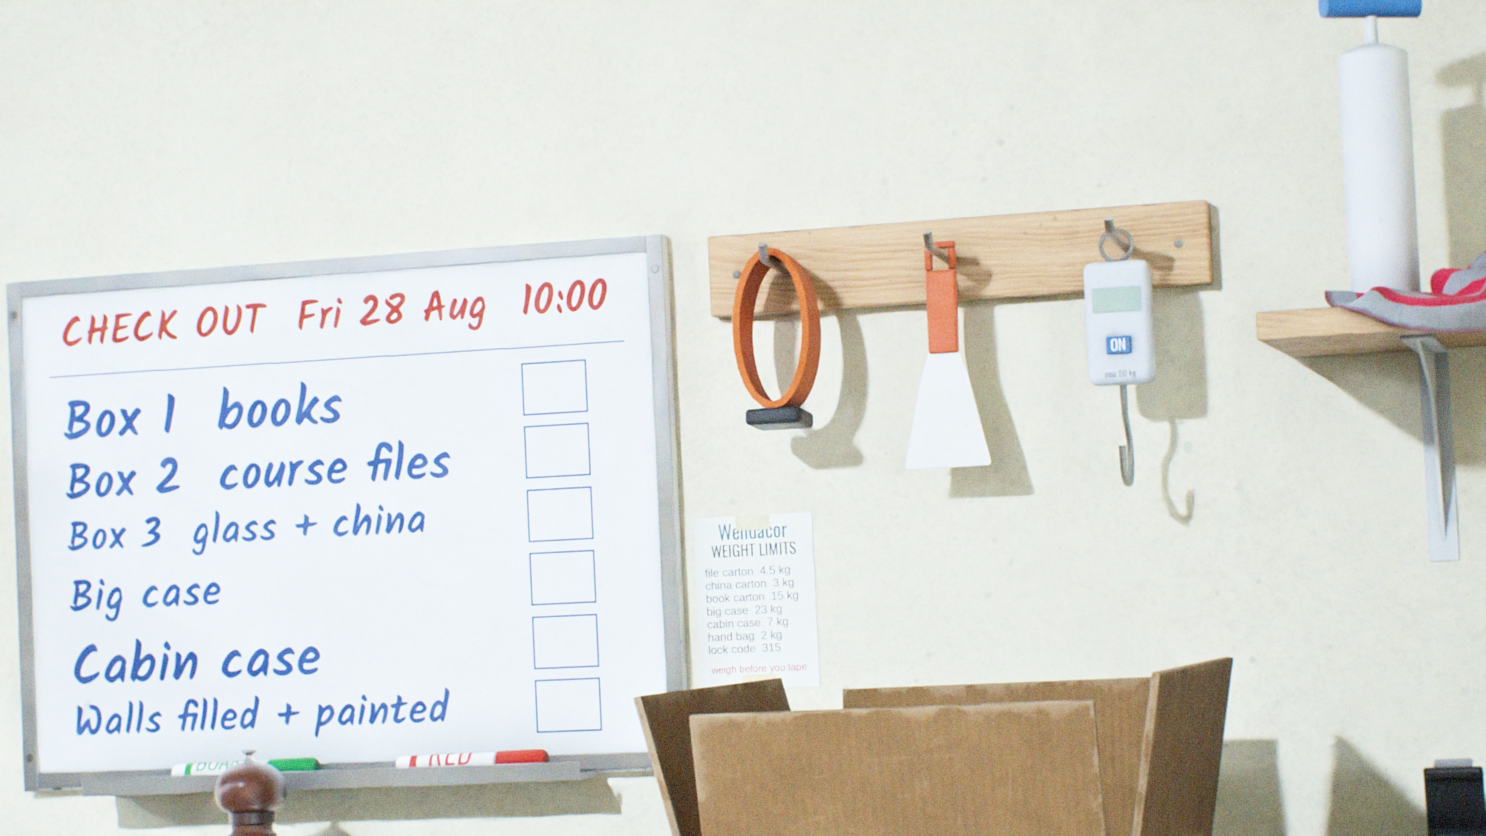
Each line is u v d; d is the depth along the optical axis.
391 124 3.090
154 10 3.154
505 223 3.059
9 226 3.183
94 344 3.142
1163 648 2.895
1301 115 2.882
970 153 2.953
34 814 3.155
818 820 2.399
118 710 3.123
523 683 3.025
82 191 3.166
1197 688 2.557
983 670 2.934
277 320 3.097
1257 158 2.890
